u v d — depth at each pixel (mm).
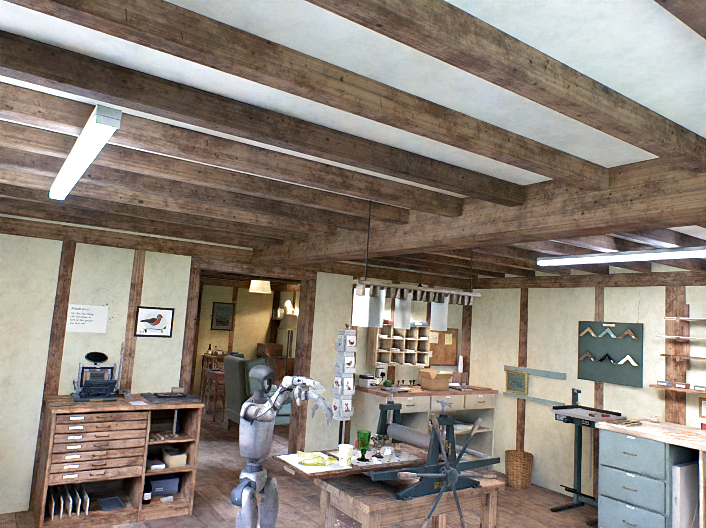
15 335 4068
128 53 1484
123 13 1159
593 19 1181
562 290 5613
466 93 1598
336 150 1968
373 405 5399
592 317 5301
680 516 3803
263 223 3617
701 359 4313
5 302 4043
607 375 5073
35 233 4170
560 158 2028
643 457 3993
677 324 4634
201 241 4919
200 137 2094
